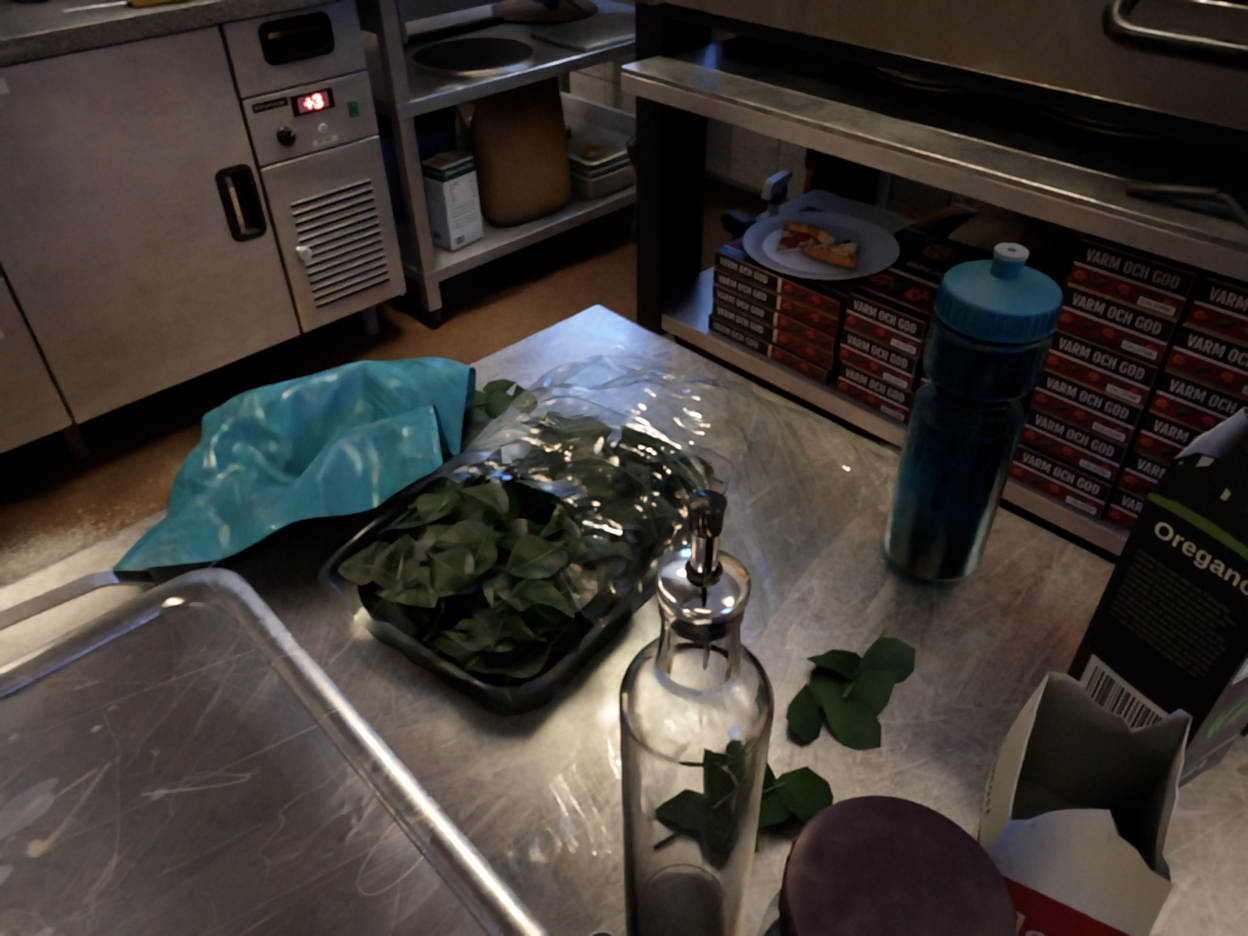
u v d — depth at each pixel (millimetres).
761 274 1919
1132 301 1385
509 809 542
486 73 2295
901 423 1821
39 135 1664
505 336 2483
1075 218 1273
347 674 621
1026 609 659
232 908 400
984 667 619
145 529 736
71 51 1621
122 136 1760
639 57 1860
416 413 701
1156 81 1203
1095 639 520
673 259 2236
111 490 1996
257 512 671
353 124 2077
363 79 2046
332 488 679
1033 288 549
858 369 1838
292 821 431
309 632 650
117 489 1998
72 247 1785
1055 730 431
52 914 398
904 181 2642
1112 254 1375
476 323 2539
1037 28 1279
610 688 609
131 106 1748
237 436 737
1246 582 431
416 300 2646
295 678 490
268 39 1892
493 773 561
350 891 405
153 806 438
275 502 670
